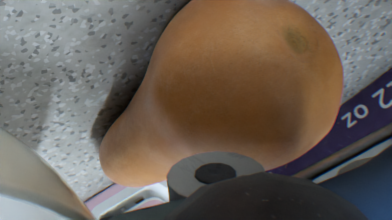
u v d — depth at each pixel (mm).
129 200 327
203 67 199
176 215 94
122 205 329
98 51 246
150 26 243
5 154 148
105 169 276
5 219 240
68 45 238
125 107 281
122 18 235
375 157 103
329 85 201
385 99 318
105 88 266
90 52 245
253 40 197
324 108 200
